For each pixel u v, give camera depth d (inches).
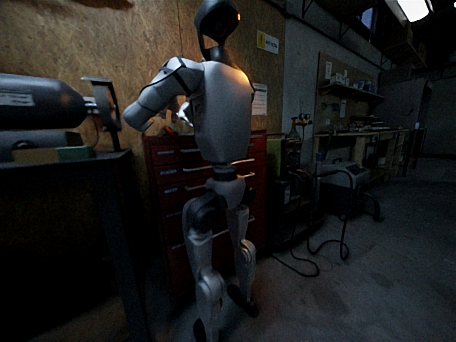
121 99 34.51
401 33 101.39
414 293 30.90
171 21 37.29
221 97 15.35
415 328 25.53
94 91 18.52
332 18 72.16
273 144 38.55
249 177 33.08
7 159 15.22
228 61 16.35
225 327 27.02
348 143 104.98
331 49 75.83
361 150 63.30
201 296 20.45
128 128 36.09
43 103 16.11
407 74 103.56
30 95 15.51
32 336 19.87
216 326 21.42
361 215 59.91
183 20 38.66
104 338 19.27
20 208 28.96
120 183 37.00
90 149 14.92
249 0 47.61
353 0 65.27
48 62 27.94
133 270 18.81
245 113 18.51
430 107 155.99
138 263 31.64
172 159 23.64
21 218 29.24
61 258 33.34
